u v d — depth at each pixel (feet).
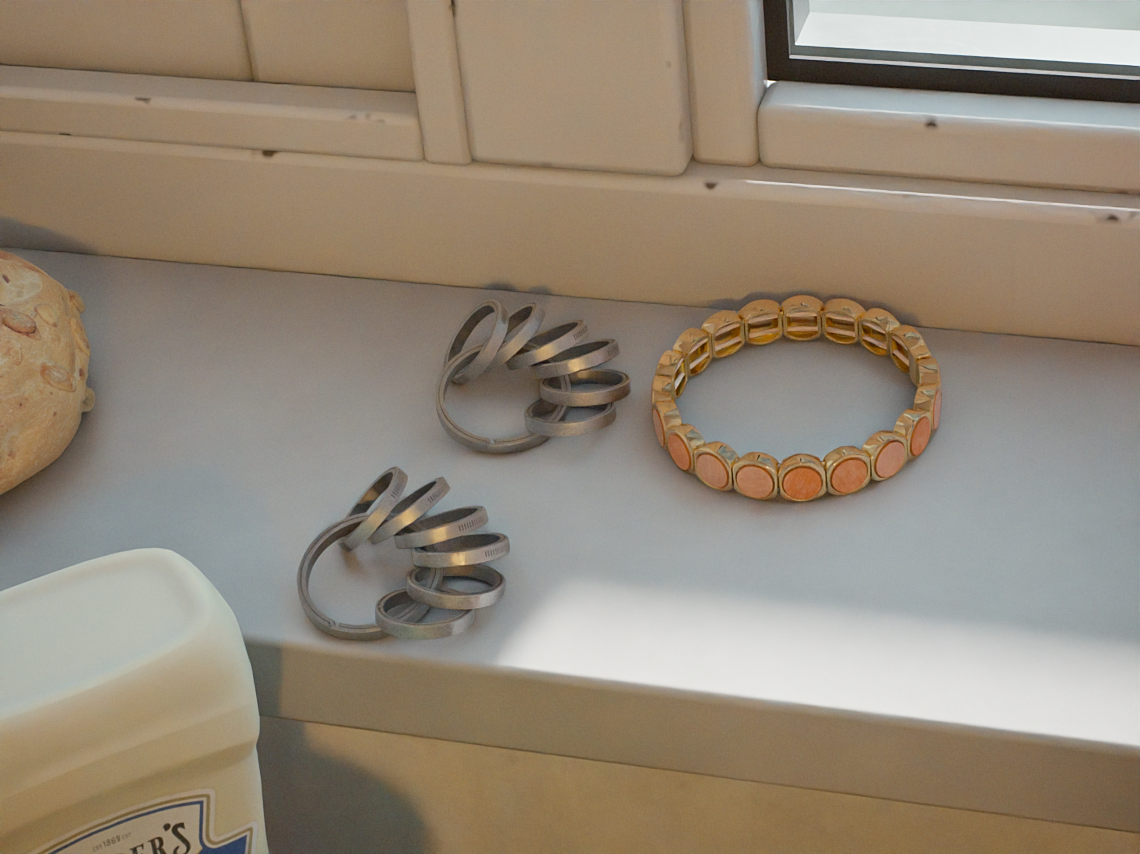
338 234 2.300
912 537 1.986
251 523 2.069
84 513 2.098
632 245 2.224
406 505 2.051
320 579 2.012
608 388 2.110
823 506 2.022
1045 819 1.856
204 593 1.812
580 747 1.937
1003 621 1.908
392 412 2.160
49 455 2.114
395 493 2.000
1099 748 1.810
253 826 1.870
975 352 2.150
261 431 2.157
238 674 1.804
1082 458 2.037
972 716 1.839
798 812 2.051
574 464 2.088
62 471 2.141
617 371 2.152
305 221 2.302
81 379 2.152
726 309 2.233
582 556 2.004
